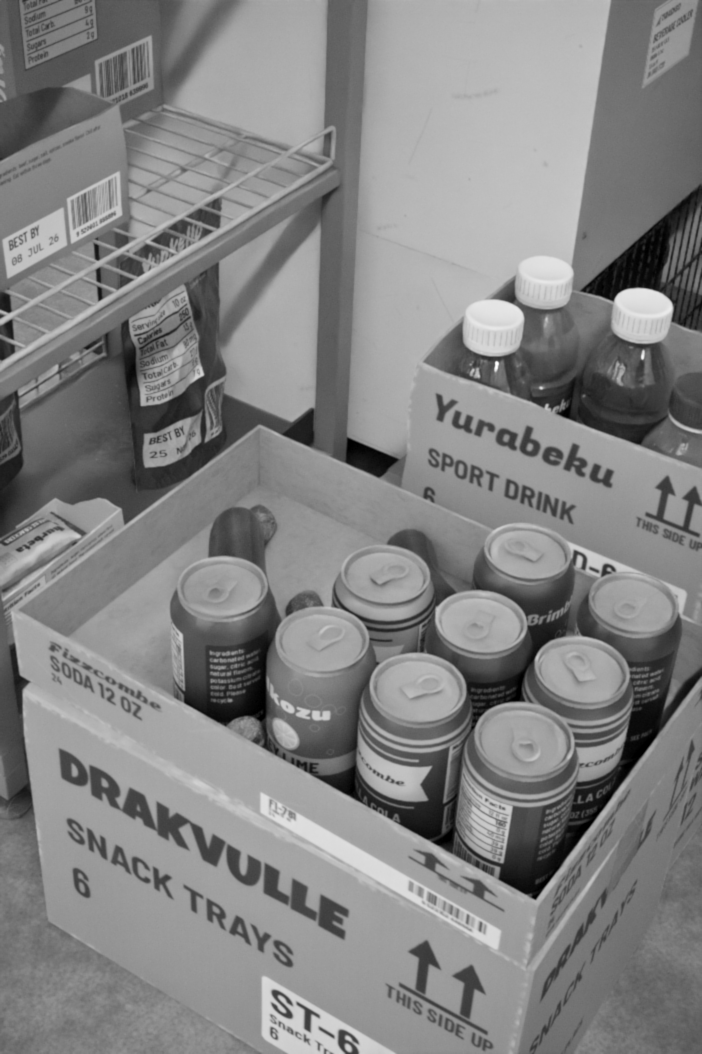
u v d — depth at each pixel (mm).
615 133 1295
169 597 1098
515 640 905
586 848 876
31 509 1403
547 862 865
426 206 1381
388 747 857
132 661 1045
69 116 1195
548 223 1317
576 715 866
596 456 1071
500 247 1358
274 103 1354
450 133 1326
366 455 1690
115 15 1296
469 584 1123
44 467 1453
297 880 955
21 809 1266
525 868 859
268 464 1189
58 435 1495
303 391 1523
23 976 1149
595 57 1210
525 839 843
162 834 1019
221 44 1353
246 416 1534
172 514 1115
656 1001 1155
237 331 1532
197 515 1145
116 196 1194
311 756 911
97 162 1158
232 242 1223
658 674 932
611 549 1108
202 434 1450
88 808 1058
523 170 1303
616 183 1343
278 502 1190
